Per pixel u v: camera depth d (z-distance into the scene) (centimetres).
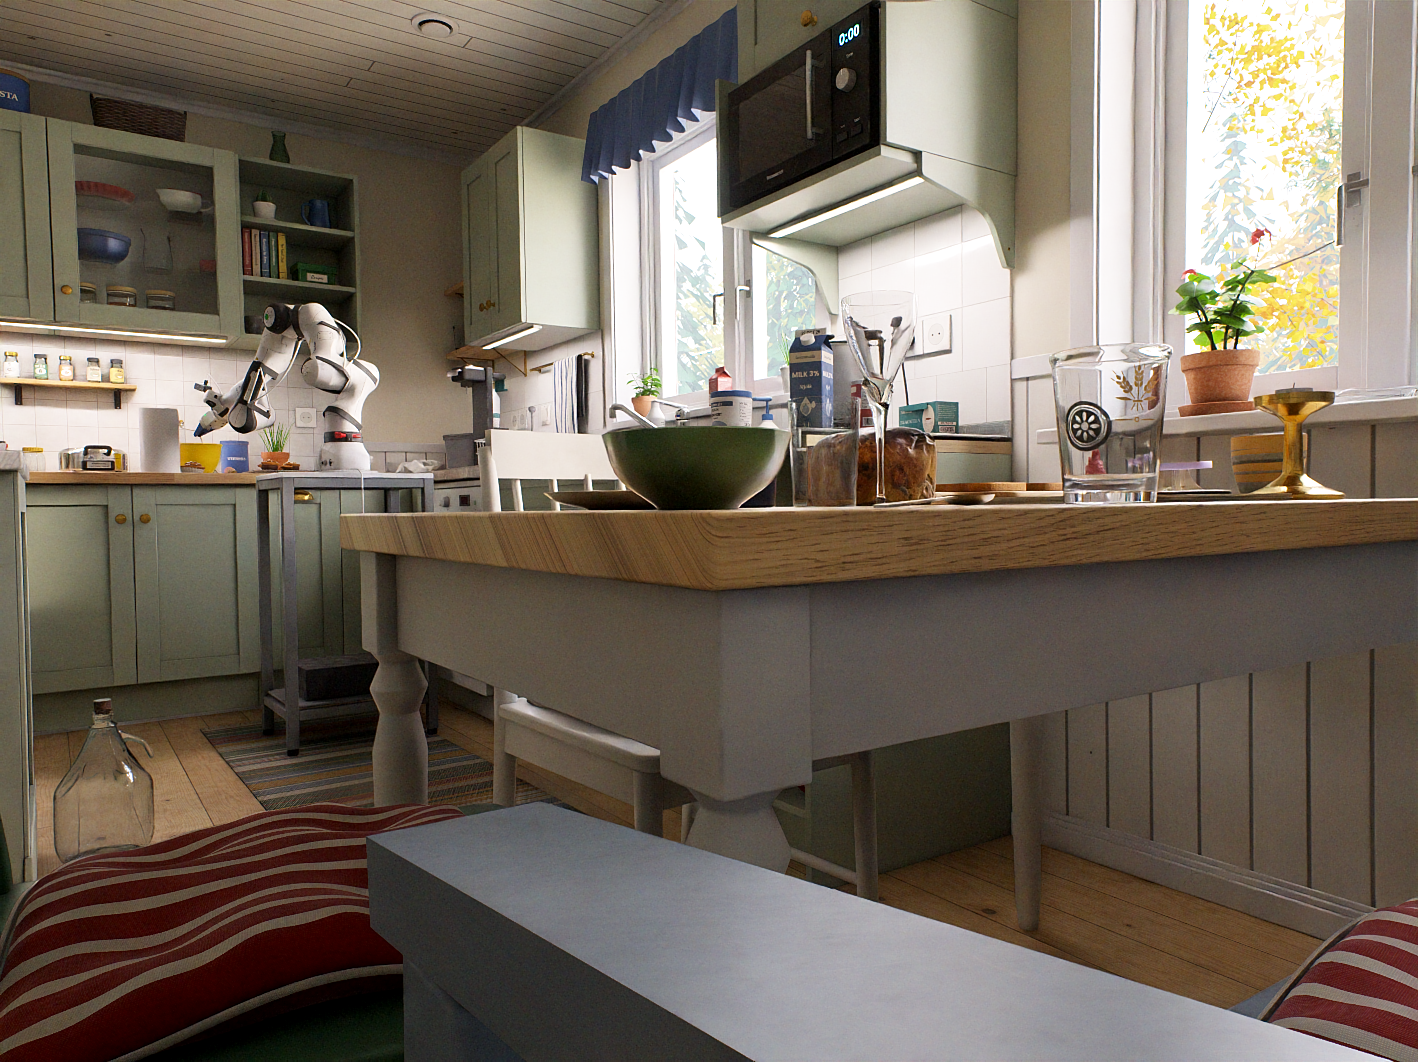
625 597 63.5
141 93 391.2
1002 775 217.5
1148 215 202.7
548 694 73.9
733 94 234.8
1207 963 158.5
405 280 453.3
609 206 367.5
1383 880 160.1
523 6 329.0
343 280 428.6
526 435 155.7
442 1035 26.6
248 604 364.7
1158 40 201.5
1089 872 197.0
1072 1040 13.6
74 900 63.4
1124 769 197.4
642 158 371.8
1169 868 188.7
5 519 166.2
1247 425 163.8
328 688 309.1
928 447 114.6
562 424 395.7
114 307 360.6
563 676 71.6
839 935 18.4
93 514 337.9
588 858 25.7
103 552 339.7
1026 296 213.8
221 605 360.4
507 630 80.3
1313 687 167.7
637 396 354.8
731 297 326.0
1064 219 205.5
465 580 88.2
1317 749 167.5
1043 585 69.0
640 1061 16.5
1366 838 161.9
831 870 145.8
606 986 17.4
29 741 213.2
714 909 20.6
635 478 71.8
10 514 166.5
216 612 359.5
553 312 367.0
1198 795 184.9
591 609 67.5
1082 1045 13.5
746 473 70.7
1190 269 182.5
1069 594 70.7
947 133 202.1
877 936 18.2
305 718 298.8
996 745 216.3
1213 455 180.7
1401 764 157.4
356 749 304.0
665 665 55.3
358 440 319.2
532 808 33.1
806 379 193.3
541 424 422.1
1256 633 85.4
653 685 60.8
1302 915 169.1
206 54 362.1
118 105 365.2
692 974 17.1
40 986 55.9
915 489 113.6
